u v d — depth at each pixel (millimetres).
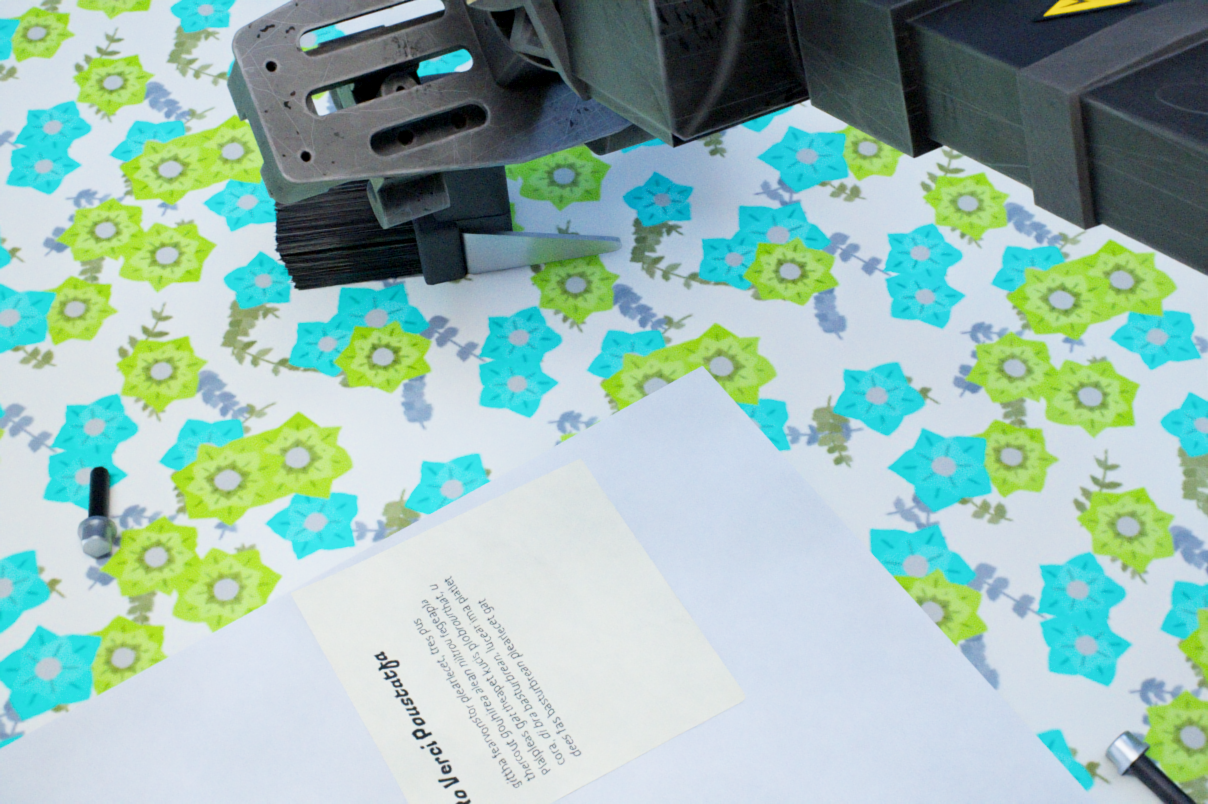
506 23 531
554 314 682
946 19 342
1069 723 588
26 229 708
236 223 708
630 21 384
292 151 546
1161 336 672
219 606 616
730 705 592
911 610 611
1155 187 299
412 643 606
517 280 691
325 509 637
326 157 548
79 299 689
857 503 635
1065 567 620
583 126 568
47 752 588
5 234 707
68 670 604
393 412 659
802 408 657
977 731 587
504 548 626
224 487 642
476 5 513
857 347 671
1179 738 585
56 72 754
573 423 655
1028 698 593
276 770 583
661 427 653
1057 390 659
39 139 733
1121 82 308
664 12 374
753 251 697
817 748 584
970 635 606
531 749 585
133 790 580
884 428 652
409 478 643
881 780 578
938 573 619
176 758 586
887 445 648
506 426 654
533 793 577
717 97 385
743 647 604
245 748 587
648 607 612
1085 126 309
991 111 332
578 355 671
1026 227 701
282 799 578
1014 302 681
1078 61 315
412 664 602
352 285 690
